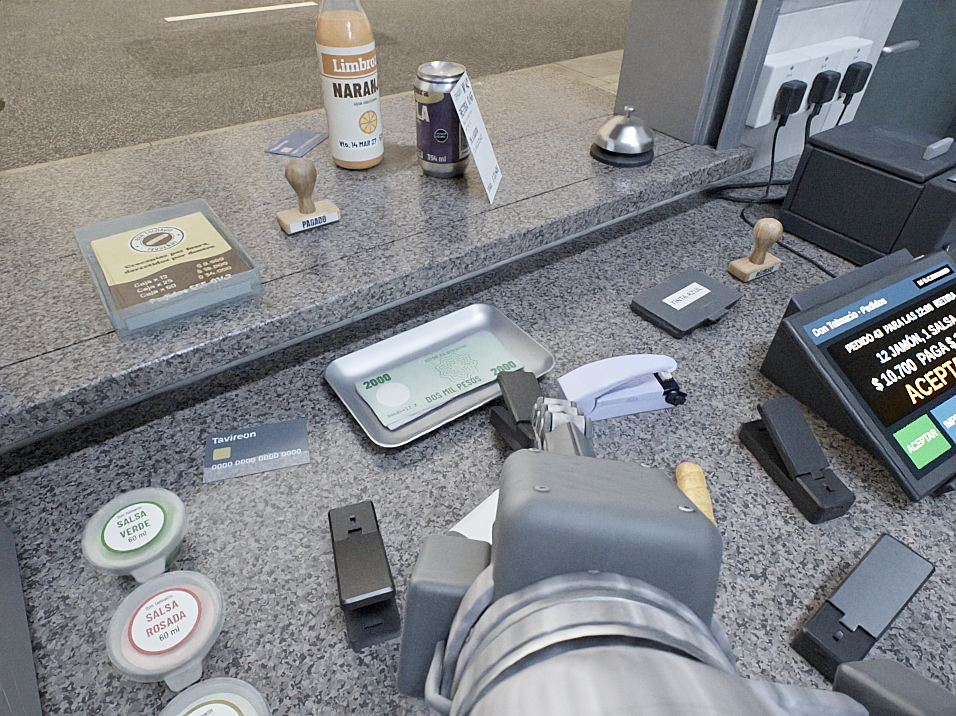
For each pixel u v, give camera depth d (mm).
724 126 821
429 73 687
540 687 87
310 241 634
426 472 509
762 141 964
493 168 735
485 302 695
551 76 1084
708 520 139
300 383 587
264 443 528
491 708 91
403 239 641
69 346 500
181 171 755
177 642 367
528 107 959
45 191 706
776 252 793
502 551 139
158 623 376
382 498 488
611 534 135
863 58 927
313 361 611
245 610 416
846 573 447
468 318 658
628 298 707
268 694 376
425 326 633
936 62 1390
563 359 622
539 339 646
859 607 396
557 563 135
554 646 115
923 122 1538
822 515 469
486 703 95
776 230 702
